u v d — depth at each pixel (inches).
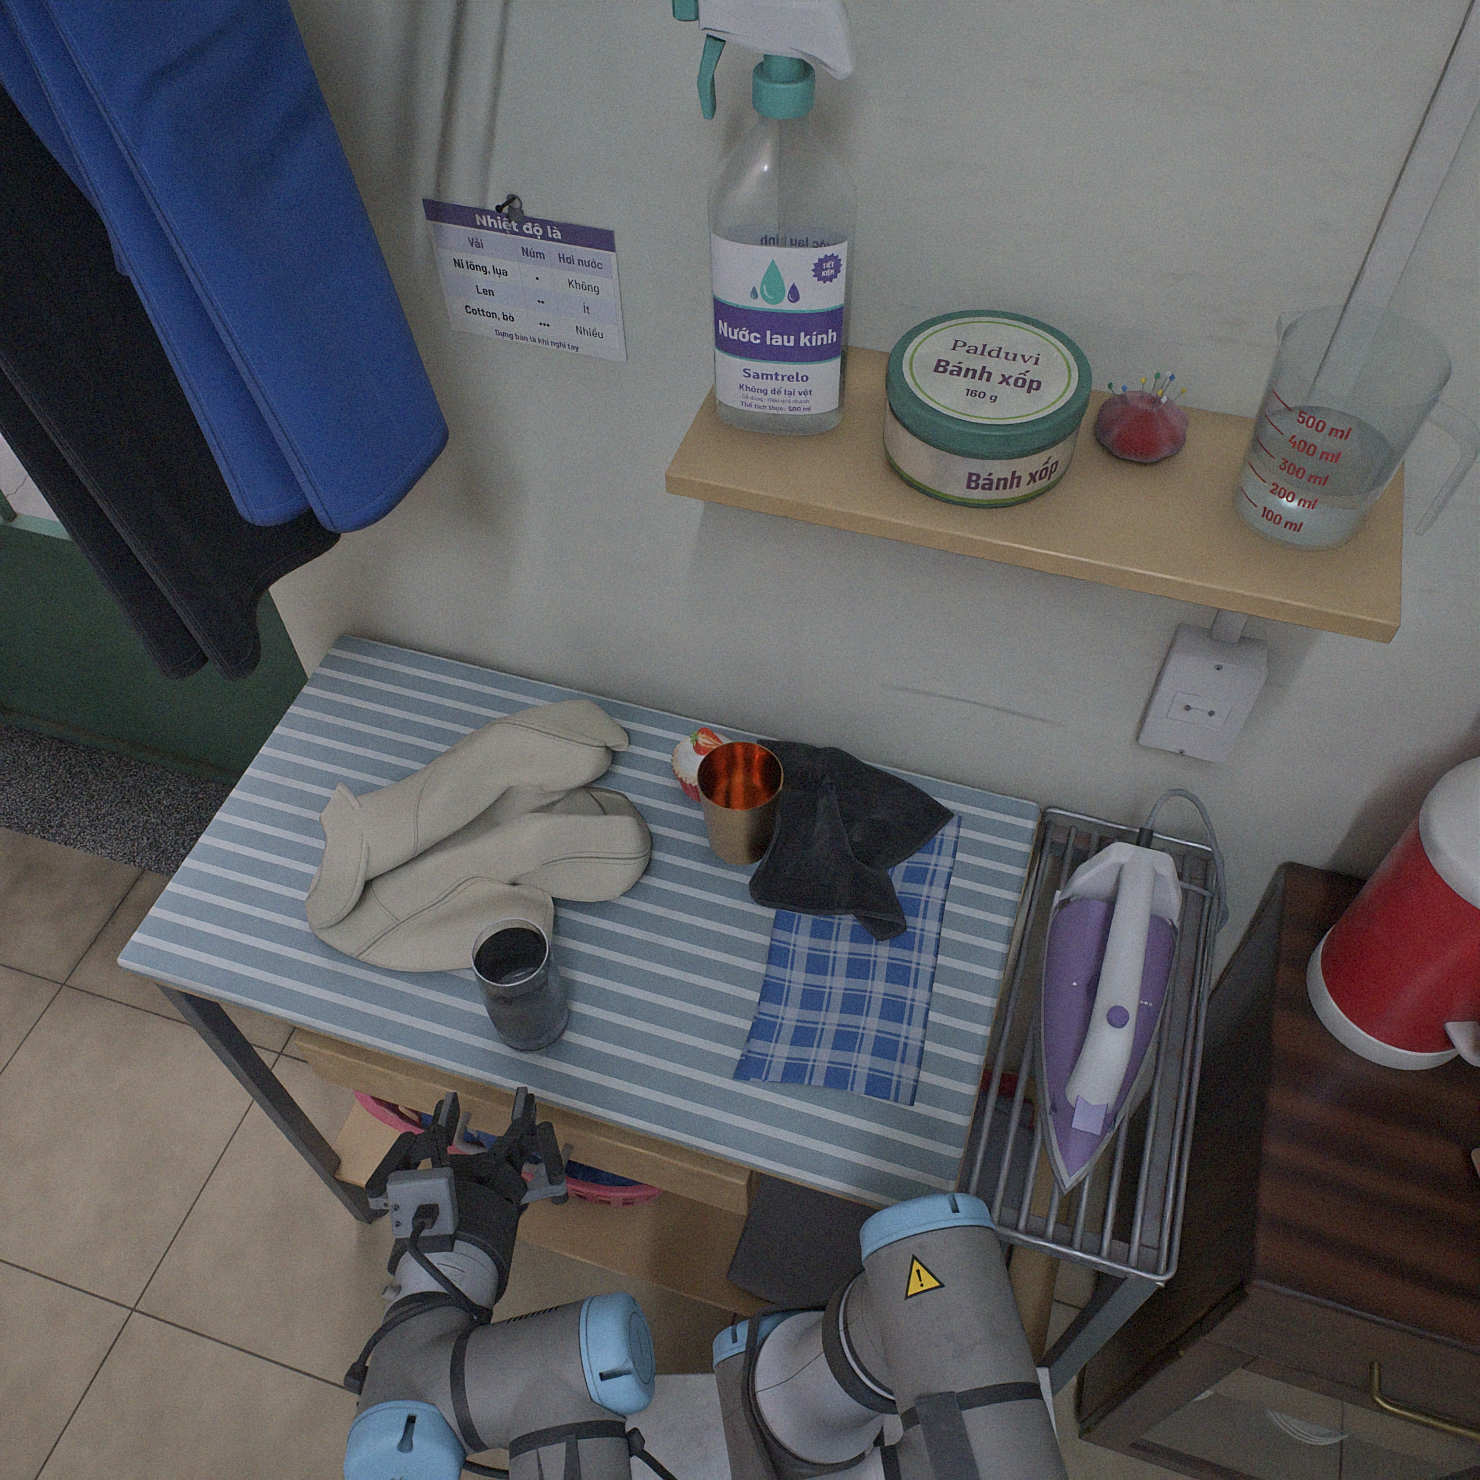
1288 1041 43.69
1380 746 42.80
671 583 47.46
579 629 51.38
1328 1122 41.97
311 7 33.87
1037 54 29.23
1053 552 31.69
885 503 32.81
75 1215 72.72
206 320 27.87
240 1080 55.95
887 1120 42.19
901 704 48.82
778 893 47.16
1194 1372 48.21
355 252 29.13
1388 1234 39.81
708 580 46.70
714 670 50.75
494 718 52.58
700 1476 38.37
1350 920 41.85
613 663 52.46
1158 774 47.39
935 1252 26.24
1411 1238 39.73
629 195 35.32
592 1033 44.17
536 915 45.21
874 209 33.41
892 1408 28.02
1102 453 33.87
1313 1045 43.59
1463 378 32.07
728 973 45.48
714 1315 69.10
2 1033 79.49
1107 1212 41.24
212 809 89.49
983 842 48.67
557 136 34.59
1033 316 34.40
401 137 36.12
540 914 45.28
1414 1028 40.92
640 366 39.90
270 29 25.85
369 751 51.64
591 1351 26.44
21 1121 76.08
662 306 37.87
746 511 43.38
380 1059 46.23
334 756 51.51
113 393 31.28
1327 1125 41.91
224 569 36.80
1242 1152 45.10
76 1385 67.39
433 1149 34.48
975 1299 25.73
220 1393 67.08
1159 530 32.09
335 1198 73.12
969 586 42.90
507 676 53.94
